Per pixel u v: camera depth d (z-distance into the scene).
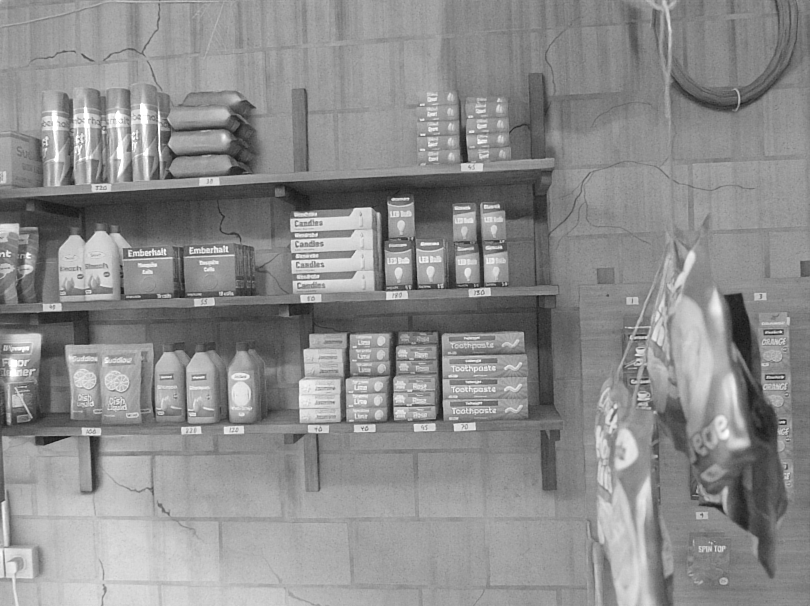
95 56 2.010
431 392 1.680
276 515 1.966
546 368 1.860
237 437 1.977
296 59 1.949
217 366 1.795
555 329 1.884
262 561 1.971
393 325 1.928
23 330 2.041
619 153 1.863
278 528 1.965
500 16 1.890
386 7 1.922
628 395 0.693
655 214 1.853
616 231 1.864
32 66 2.033
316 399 1.711
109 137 1.782
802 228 1.817
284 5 1.951
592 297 1.840
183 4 1.981
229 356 1.977
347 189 1.843
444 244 1.711
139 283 1.749
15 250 1.858
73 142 1.855
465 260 1.670
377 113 1.927
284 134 1.955
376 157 1.928
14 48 2.037
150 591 2.008
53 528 2.036
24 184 1.833
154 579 2.007
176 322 1.994
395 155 1.923
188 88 1.982
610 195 1.865
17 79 2.039
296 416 1.809
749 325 0.610
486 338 1.715
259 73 1.960
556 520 1.888
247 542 1.975
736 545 1.807
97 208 2.013
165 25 1.987
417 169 1.658
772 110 1.820
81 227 1.992
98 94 1.790
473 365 1.666
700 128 1.839
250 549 1.974
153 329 1.999
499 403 1.660
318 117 1.944
